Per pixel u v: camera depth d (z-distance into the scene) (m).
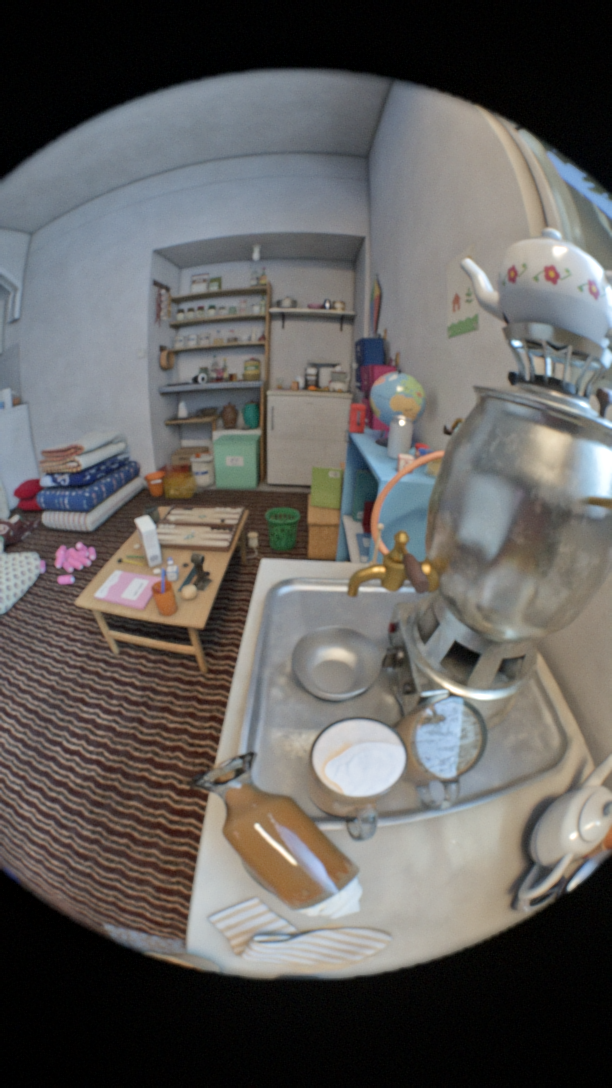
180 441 3.115
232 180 1.321
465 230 0.486
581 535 0.152
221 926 0.076
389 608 0.498
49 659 0.921
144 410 2.337
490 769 0.224
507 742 0.251
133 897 0.229
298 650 0.375
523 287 0.143
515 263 0.138
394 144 0.625
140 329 1.996
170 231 1.561
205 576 1.080
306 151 1.128
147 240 1.582
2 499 1.940
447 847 0.152
